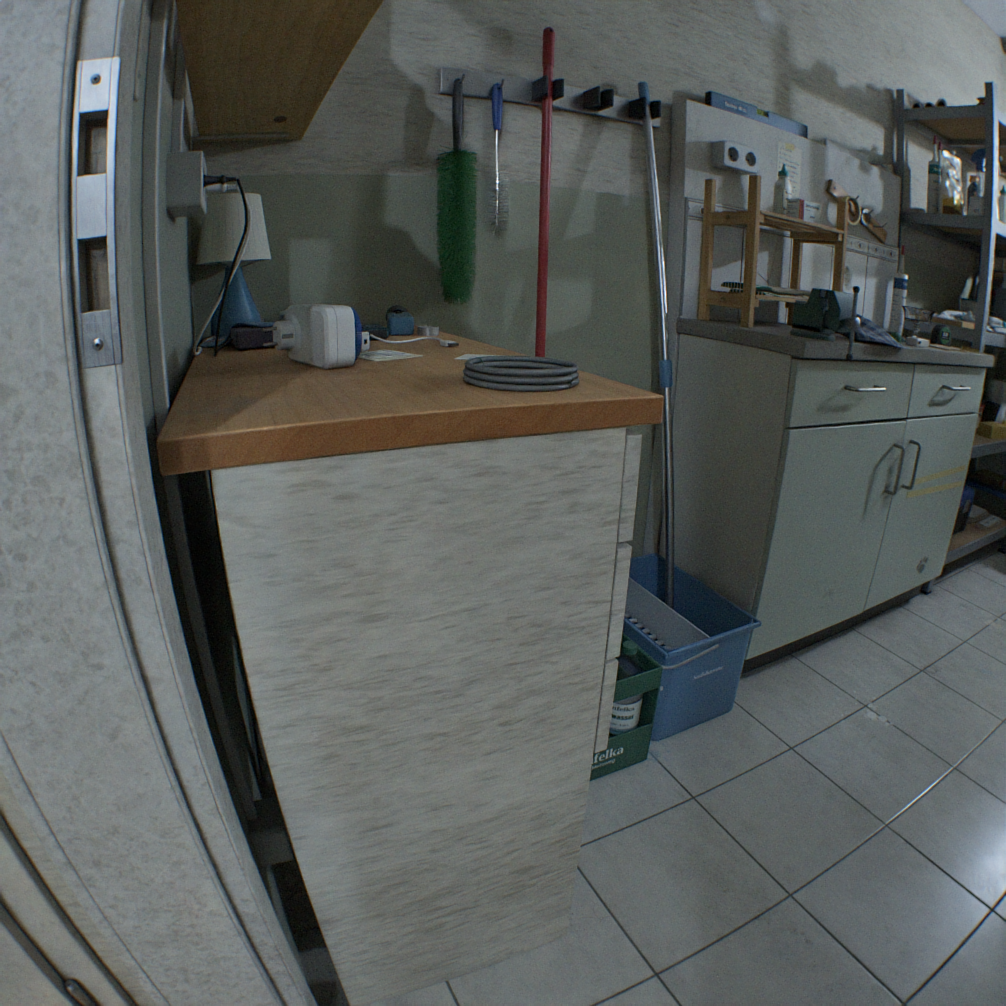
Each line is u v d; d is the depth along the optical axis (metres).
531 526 0.569
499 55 1.175
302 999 0.517
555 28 1.199
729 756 1.275
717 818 1.105
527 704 0.640
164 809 0.370
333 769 0.562
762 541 1.362
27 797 0.319
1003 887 0.818
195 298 1.097
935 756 1.200
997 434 1.964
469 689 0.600
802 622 1.512
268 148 1.057
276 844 0.686
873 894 0.879
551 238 1.379
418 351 0.849
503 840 0.704
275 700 0.512
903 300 1.812
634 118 1.339
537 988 0.771
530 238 1.358
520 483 0.549
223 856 0.418
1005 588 1.974
